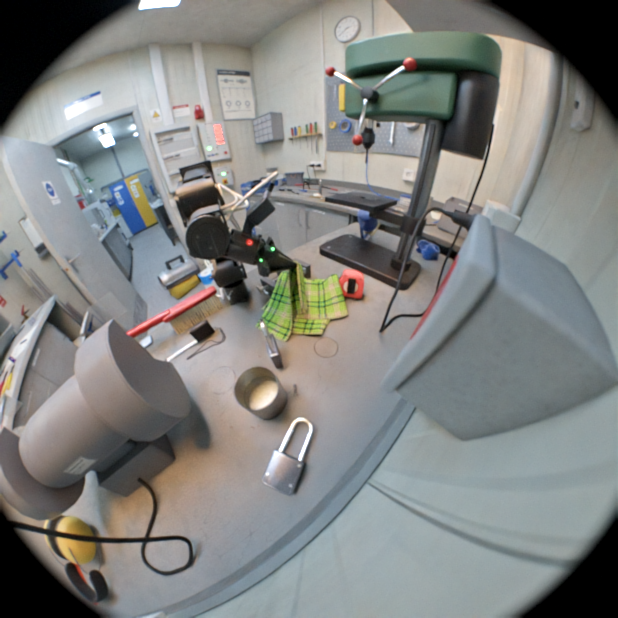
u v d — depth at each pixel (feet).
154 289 6.647
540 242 0.299
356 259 1.796
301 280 1.238
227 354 1.195
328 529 0.421
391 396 0.957
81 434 0.318
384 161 3.535
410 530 0.187
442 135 0.736
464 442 0.265
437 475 0.262
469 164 2.299
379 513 0.311
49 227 1.433
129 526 0.389
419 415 0.633
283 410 0.938
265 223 5.399
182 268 5.672
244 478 0.691
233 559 0.408
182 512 0.530
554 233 0.230
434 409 0.288
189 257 6.567
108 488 0.430
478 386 0.189
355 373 1.074
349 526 0.352
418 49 0.330
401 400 0.878
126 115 2.111
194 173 0.852
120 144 9.106
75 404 0.335
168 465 0.676
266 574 0.302
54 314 2.091
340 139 3.783
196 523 0.505
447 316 0.176
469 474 0.189
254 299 1.575
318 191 4.286
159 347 1.239
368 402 0.946
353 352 1.177
